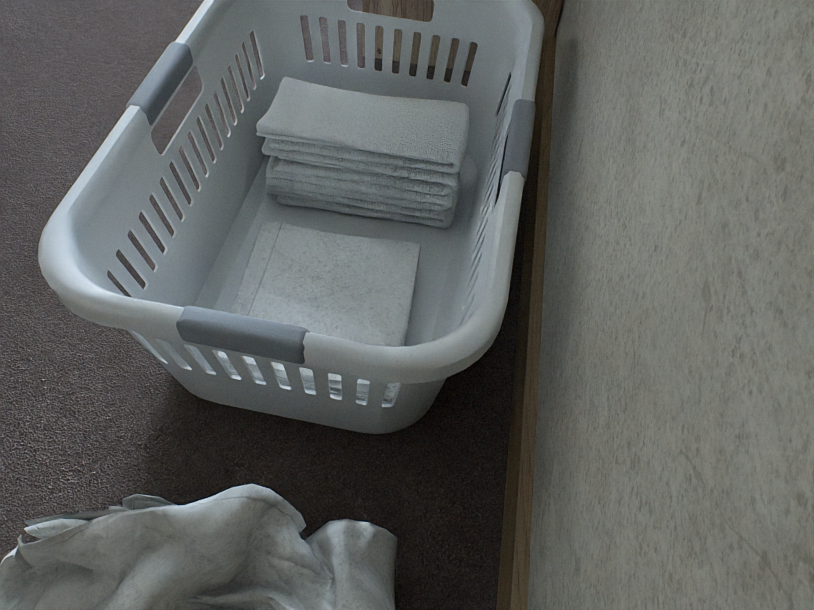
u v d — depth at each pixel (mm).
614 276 416
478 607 596
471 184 900
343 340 473
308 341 471
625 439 340
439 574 611
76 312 499
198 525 456
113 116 958
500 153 687
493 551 626
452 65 1062
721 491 225
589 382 437
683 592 242
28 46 1045
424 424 699
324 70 889
